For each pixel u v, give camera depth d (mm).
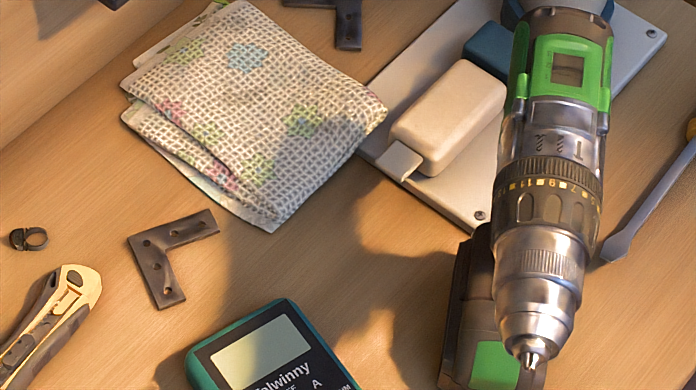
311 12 1059
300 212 954
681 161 966
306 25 1051
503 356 832
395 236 945
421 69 1014
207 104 981
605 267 935
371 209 957
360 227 948
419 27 1053
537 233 685
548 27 756
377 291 919
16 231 932
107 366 883
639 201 966
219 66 1002
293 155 957
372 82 1006
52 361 884
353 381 847
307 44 1040
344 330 902
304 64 999
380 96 998
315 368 847
